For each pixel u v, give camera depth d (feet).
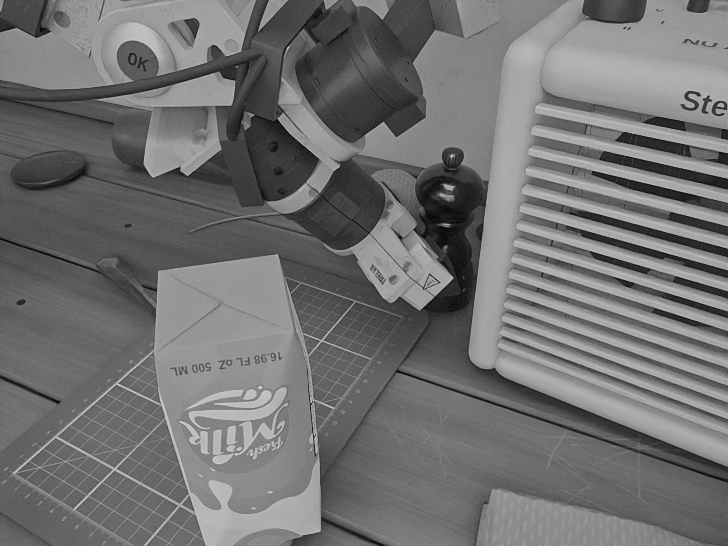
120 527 1.124
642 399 1.176
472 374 1.416
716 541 1.097
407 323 1.540
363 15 1.055
